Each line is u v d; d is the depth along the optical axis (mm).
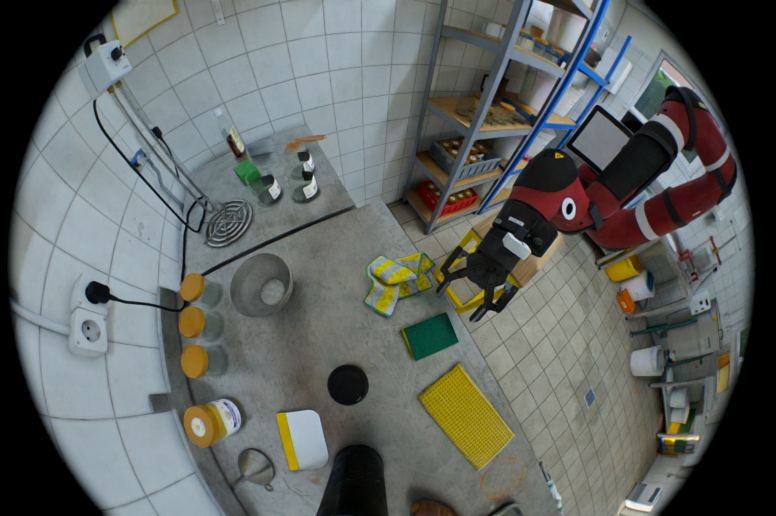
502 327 1227
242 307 355
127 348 201
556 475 727
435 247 1464
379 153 1103
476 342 1184
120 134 228
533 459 270
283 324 389
